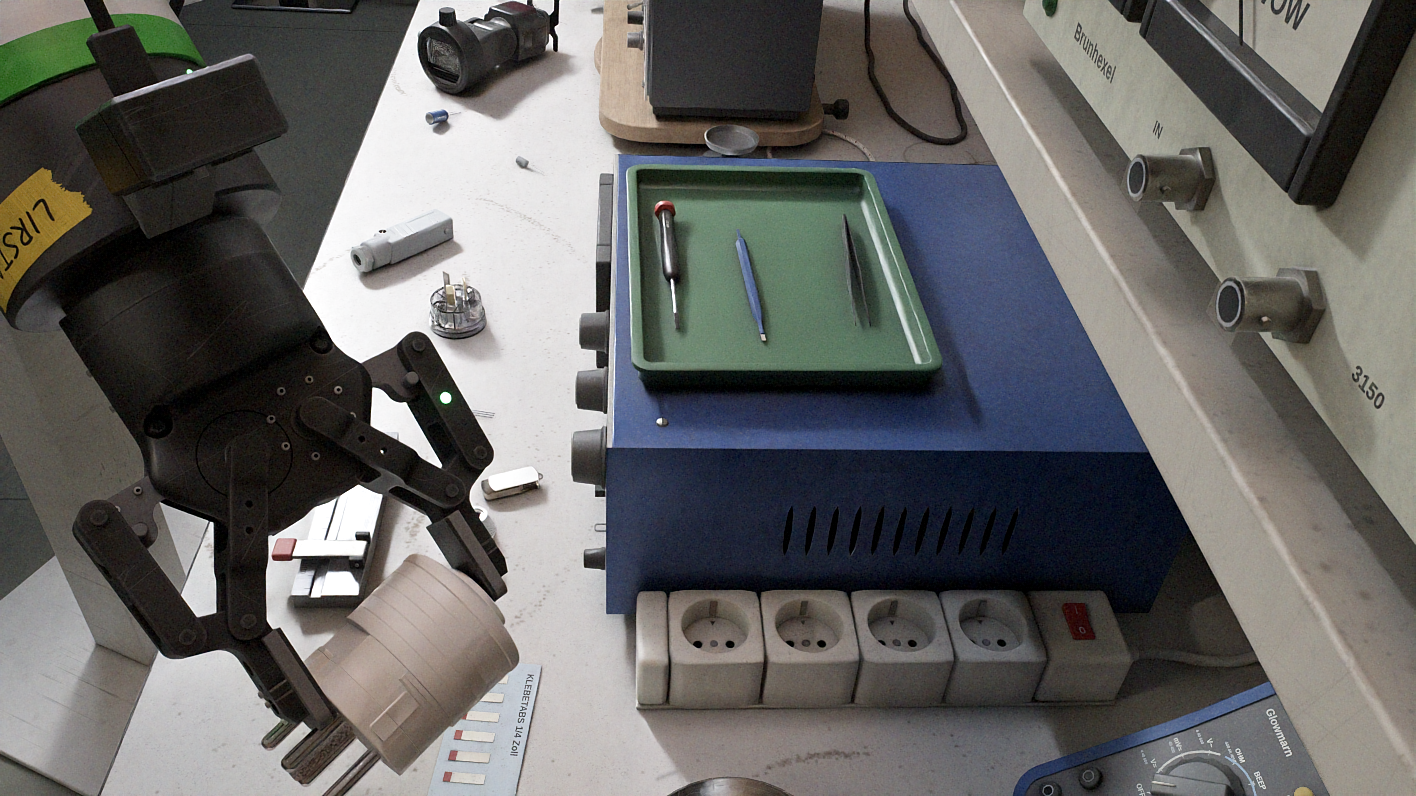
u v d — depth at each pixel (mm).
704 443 599
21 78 344
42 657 1574
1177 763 536
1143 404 231
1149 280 243
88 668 1565
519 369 878
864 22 1491
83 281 370
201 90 302
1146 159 225
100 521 358
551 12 1454
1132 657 672
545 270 988
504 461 796
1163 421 222
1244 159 212
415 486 417
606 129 1164
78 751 1466
